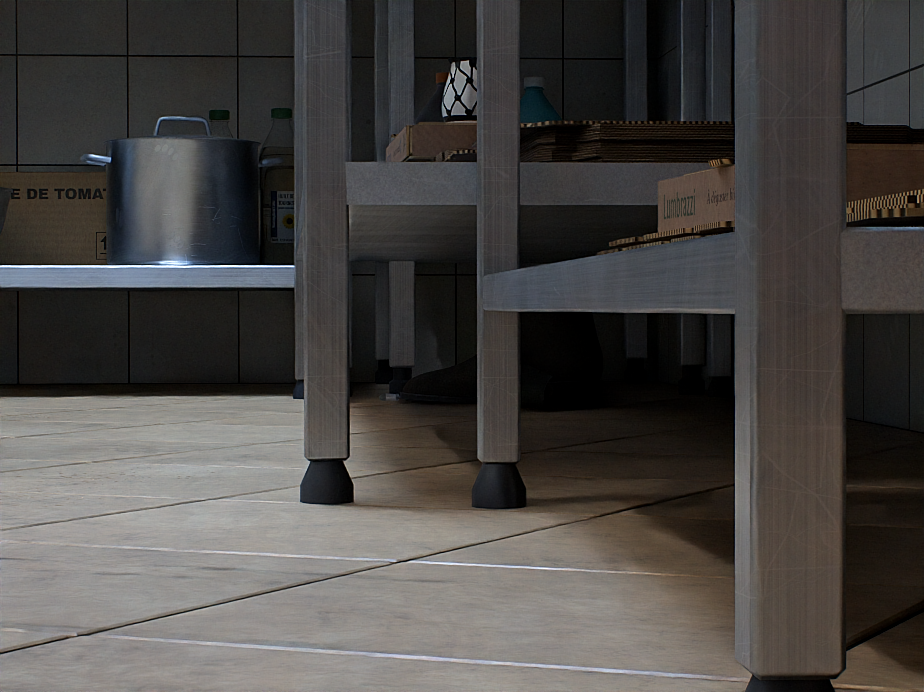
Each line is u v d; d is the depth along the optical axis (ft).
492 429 5.112
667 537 4.463
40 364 13.612
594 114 13.850
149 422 9.050
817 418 2.130
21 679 2.761
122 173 11.849
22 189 12.605
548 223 6.422
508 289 4.522
